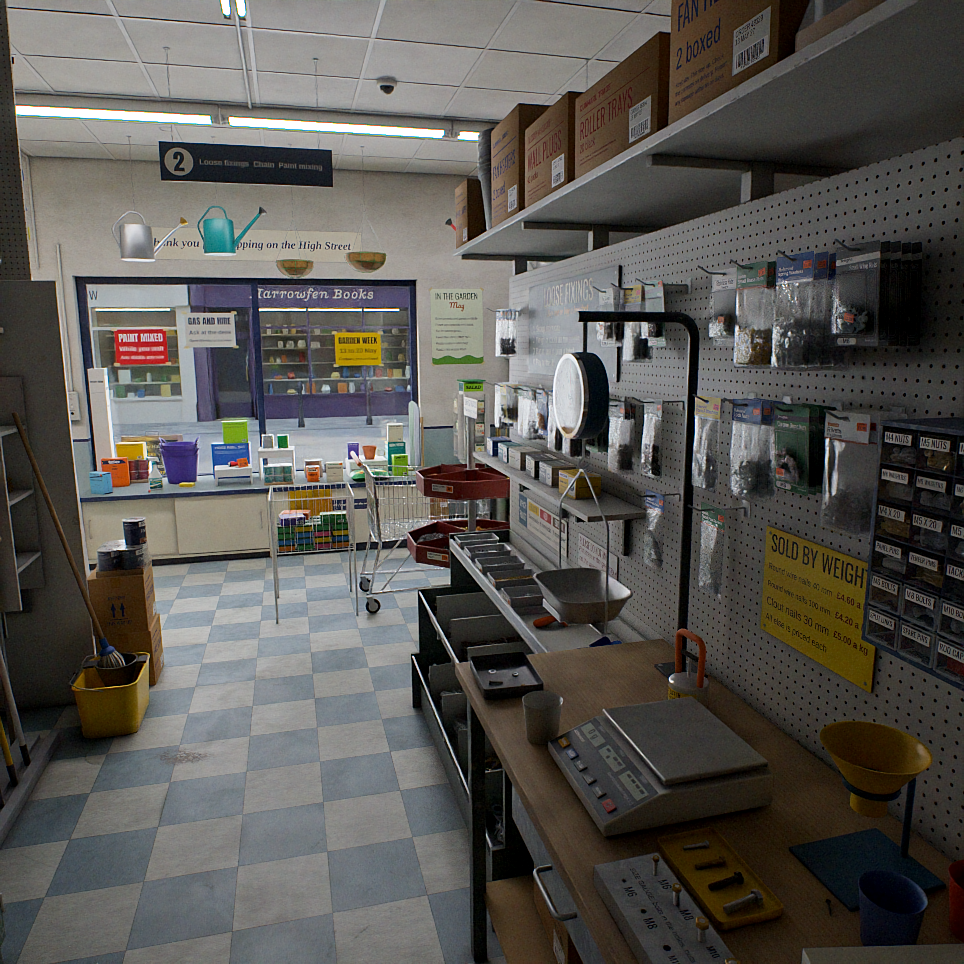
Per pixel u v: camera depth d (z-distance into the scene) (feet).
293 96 15.091
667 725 4.805
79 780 9.878
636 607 7.601
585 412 5.358
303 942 7.156
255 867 8.212
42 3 10.776
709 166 5.295
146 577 12.638
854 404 4.501
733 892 3.719
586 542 8.786
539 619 8.213
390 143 18.692
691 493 5.998
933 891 3.717
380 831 8.833
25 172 19.347
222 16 11.354
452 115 16.465
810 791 4.590
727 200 6.852
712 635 6.213
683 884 3.804
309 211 21.337
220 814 9.160
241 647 14.328
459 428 22.223
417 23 11.704
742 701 5.775
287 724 11.378
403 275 22.323
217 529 19.942
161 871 8.141
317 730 11.196
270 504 15.111
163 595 17.373
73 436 20.715
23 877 8.024
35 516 11.348
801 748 5.086
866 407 4.407
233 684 12.744
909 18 2.992
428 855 8.407
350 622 15.614
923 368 3.988
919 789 4.150
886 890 3.466
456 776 9.328
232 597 17.217
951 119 4.348
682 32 4.549
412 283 22.752
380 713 11.714
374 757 10.448
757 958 3.327
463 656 9.743
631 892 3.600
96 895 7.767
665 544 6.932
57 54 12.674
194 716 11.629
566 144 6.496
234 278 21.427
